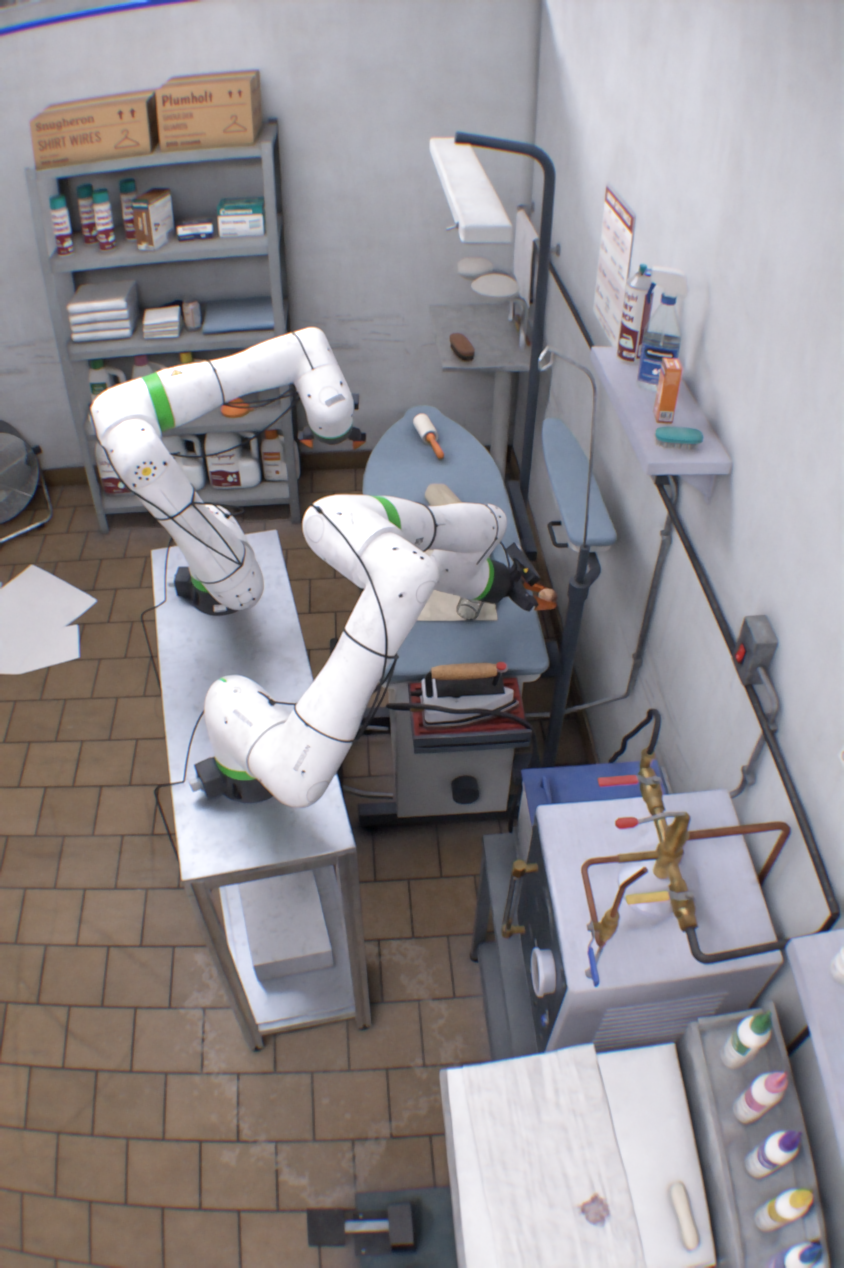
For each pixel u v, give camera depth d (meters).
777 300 1.507
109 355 3.427
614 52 2.216
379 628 1.565
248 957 2.425
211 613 2.244
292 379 1.959
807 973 1.202
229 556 1.938
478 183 1.888
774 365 1.552
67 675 3.387
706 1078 1.359
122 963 2.544
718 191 1.695
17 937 2.581
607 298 2.570
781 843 1.547
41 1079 2.250
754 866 1.741
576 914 1.560
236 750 1.684
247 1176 2.095
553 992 1.586
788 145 1.362
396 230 3.596
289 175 3.393
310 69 3.097
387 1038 2.407
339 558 1.615
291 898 2.455
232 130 2.921
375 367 4.030
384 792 3.028
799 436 1.482
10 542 3.975
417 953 2.603
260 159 3.334
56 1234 1.901
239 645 2.174
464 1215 1.256
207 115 2.873
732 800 1.860
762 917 1.543
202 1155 2.131
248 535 2.477
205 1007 2.457
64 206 3.076
